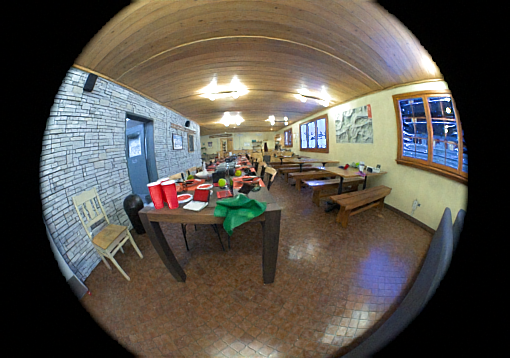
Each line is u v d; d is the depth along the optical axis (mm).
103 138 731
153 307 342
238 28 611
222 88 2132
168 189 580
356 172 1463
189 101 2471
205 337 257
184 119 3618
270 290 709
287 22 492
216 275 858
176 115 3013
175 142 3084
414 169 808
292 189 3137
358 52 574
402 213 1040
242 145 9462
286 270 902
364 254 796
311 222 1631
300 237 1349
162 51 633
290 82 1925
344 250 967
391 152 1325
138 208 1192
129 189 1362
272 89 2308
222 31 626
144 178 2159
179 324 298
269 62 1315
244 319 453
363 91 1492
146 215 534
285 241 1315
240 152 9575
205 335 274
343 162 2895
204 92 2174
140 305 288
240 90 2292
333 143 3233
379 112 1385
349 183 2048
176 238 1313
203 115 3898
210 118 4445
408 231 674
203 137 8954
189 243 1260
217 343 227
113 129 909
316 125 3972
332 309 400
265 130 8660
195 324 345
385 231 954
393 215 1177
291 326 362
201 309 491
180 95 2025
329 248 1066
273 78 1818
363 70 878
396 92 763
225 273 892
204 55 1002
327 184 1978
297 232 1455
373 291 354
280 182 3848
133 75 748
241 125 6544
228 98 2724
